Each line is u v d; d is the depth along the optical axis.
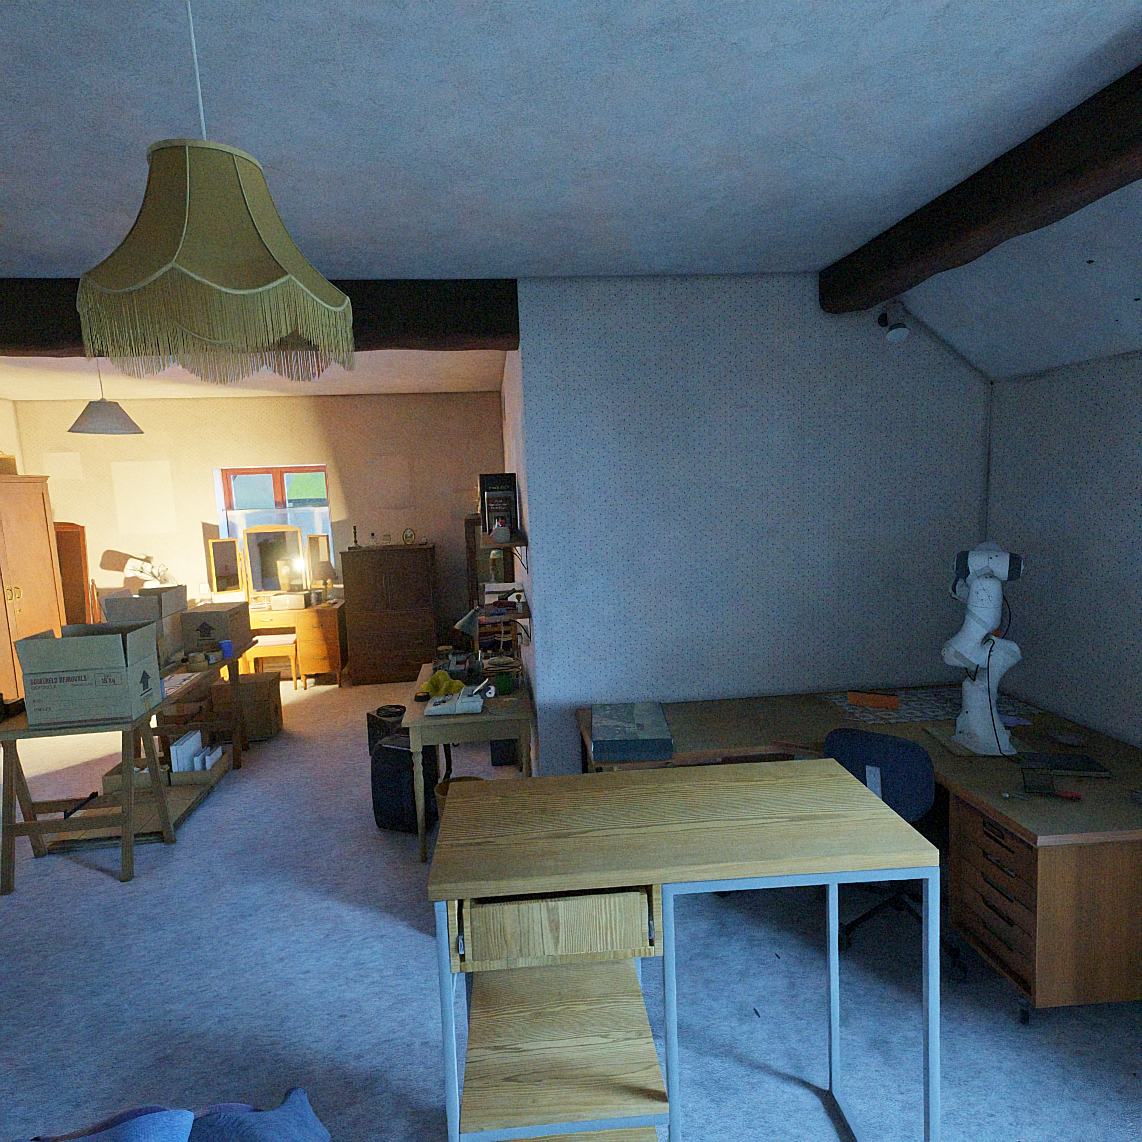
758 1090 2.159
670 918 1.504
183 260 1.035
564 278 3.142
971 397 3.392
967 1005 2.470
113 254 1.086
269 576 6.808
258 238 1.116
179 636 4.835
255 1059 2.359
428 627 6.637
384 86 1.615
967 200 2.286
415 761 3.418
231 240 1.097
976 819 2.432
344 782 4.475
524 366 3.169
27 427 6.550
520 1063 1.671
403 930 2.974
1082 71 1.713
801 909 3.009
